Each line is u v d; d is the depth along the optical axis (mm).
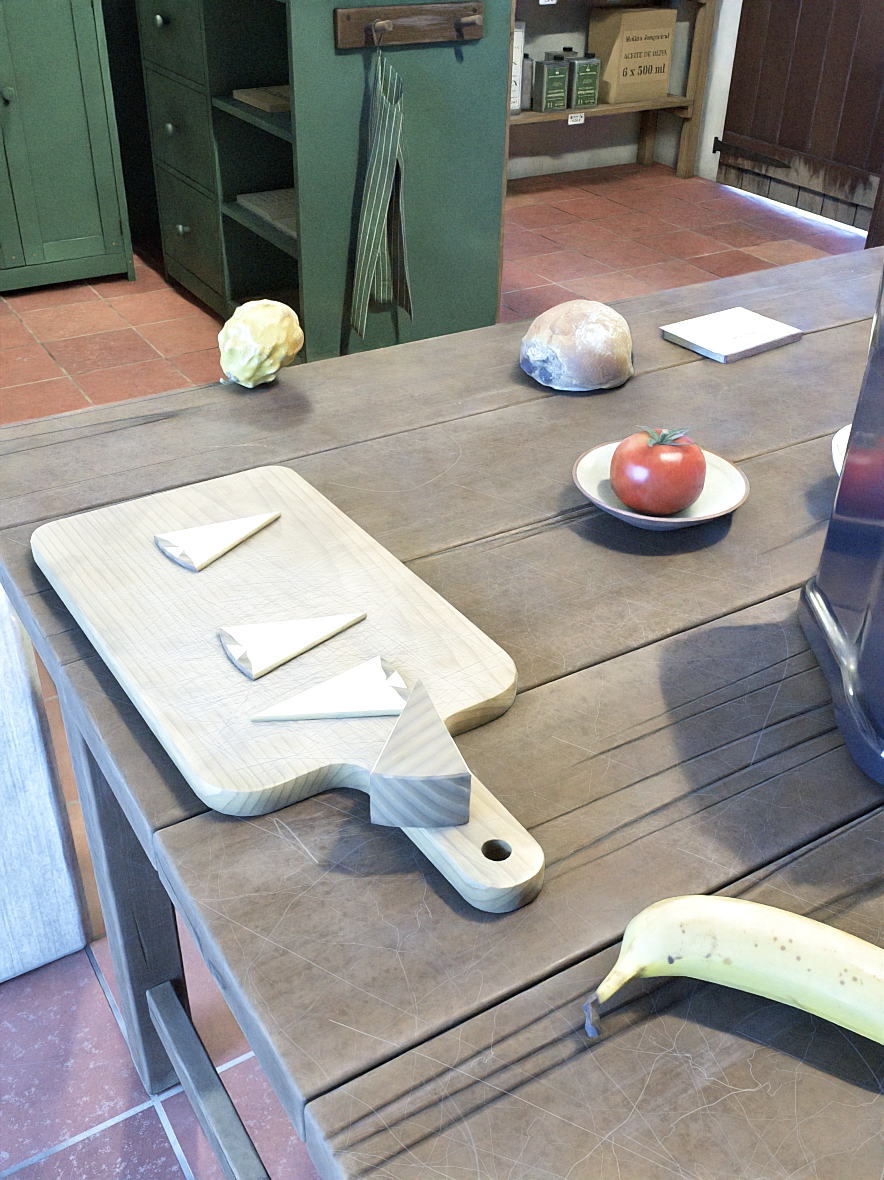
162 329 3177
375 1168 421
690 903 481
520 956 502
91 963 1418
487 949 505
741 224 4147
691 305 1194
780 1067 459
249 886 531
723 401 995
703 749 617
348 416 954
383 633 668
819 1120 441
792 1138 435
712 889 538
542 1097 446
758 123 4330
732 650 693
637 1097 447
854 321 1168
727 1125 438
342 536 758
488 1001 483
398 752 535
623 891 534
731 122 4440
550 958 501
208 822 565
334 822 567
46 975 1402
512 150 4546
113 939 1156
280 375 1021
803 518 828
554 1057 461
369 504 831
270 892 529
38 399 2780
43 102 3140
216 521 771
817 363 1071
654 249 3878
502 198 2844
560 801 582
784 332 1112
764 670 677
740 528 814
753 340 1092
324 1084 449
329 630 663
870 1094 450
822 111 4073
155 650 650
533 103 4236
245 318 961
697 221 4167
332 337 2781
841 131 4029
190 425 933
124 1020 1268
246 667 632
